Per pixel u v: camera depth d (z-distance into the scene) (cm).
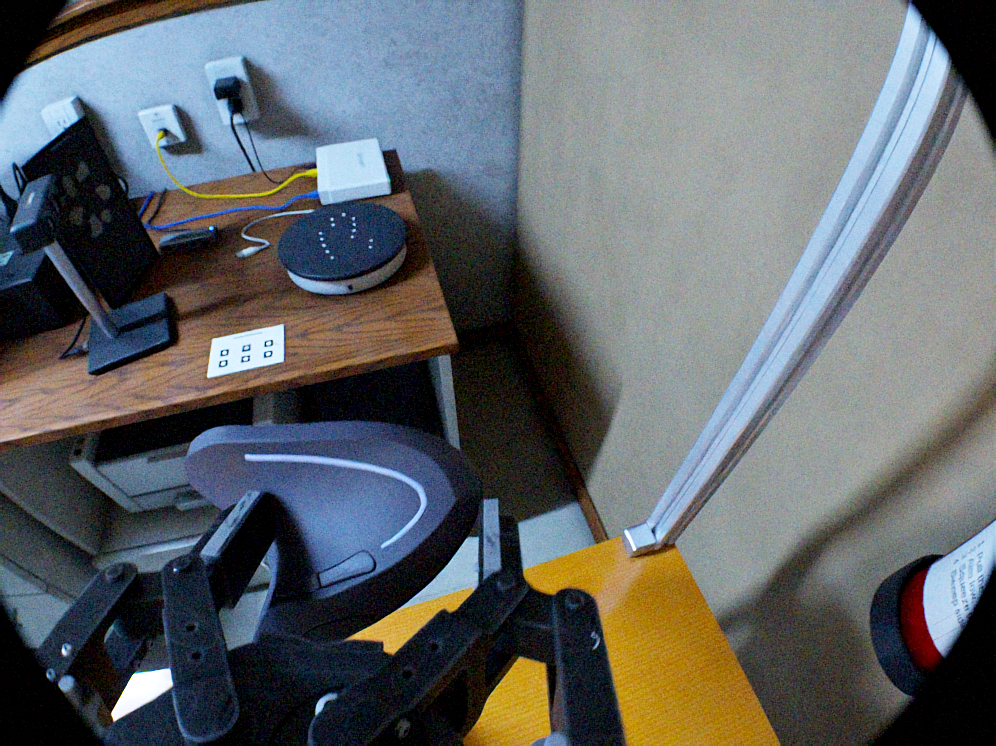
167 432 79.6
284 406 88.3
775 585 54.3
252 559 15.5
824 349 41.8
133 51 77.1
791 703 53.3
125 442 78.1
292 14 81.7
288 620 14.8
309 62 88.8
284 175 94.9
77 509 80.2
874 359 36.7
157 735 8.0
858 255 15.1
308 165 92.9
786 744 54.6
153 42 77.3
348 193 85.6
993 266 25.5
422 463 16.5
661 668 30.8
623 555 36.2
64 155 56.1
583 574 35.3
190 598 11.6
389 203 86.6
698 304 59.6
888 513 37.4
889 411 36.0
